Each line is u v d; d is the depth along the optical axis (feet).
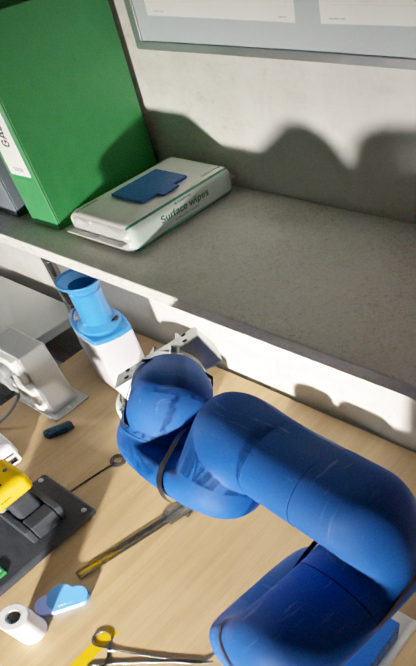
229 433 1.621
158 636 2.860
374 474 1.417
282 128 2.461
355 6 1.901
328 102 2.243
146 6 2.411
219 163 2.835
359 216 2.488
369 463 1.471
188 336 2.272
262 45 2.218
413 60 1.906
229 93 2.501
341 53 2.048
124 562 3.195
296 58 2.159
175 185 2.567
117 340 3.927
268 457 1.527
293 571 1.567
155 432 1.865
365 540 1.355
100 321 3.871
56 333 4.755
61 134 2.553
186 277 2.308
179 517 3.346
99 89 2.614
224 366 4.288
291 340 1.944
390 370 1.779
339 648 1.404
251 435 1.590
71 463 3.773
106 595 3.061
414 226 2.373
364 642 1.456
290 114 2.388
